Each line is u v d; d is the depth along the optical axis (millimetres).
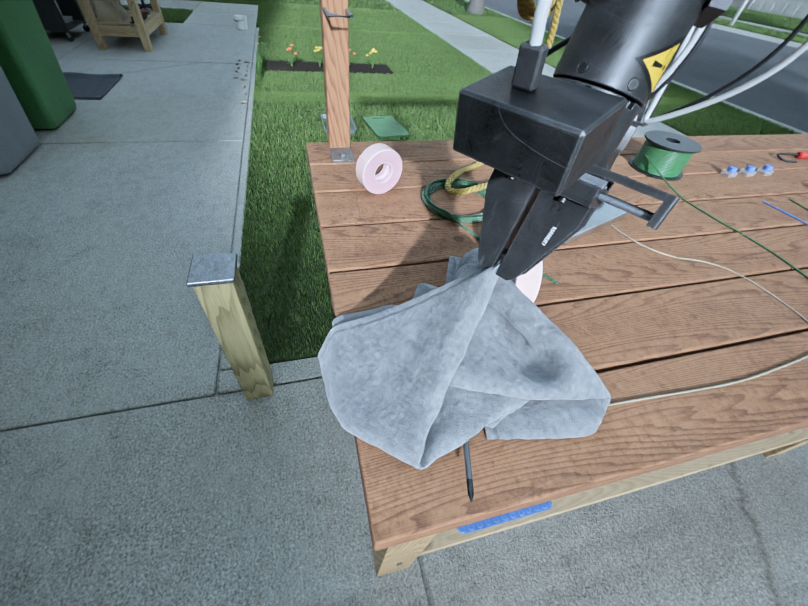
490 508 251
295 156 2487
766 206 625
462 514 247
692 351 378
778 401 336
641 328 389
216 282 810
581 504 853
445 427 268
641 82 192
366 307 376
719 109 4305
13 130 2073
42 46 2378
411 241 465
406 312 315
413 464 252
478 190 548
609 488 884
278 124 2870
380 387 291
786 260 509
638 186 205
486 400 280
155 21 4306
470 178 605
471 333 273
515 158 171
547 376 296
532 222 247
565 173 158
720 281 461
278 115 2983
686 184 662
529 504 265
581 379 289
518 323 324
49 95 2418
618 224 540
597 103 159
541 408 298
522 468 273
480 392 284
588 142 153
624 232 525
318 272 1695
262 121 2902
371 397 288
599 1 188
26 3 2252
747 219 586
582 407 300
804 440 1120
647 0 174
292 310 1487
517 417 294
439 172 611
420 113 3356
